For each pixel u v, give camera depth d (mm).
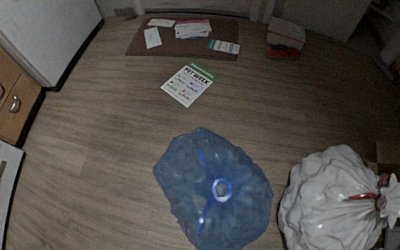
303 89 978
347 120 878
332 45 1155
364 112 892
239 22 1262
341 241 345
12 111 760
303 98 952
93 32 1302
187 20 1278
